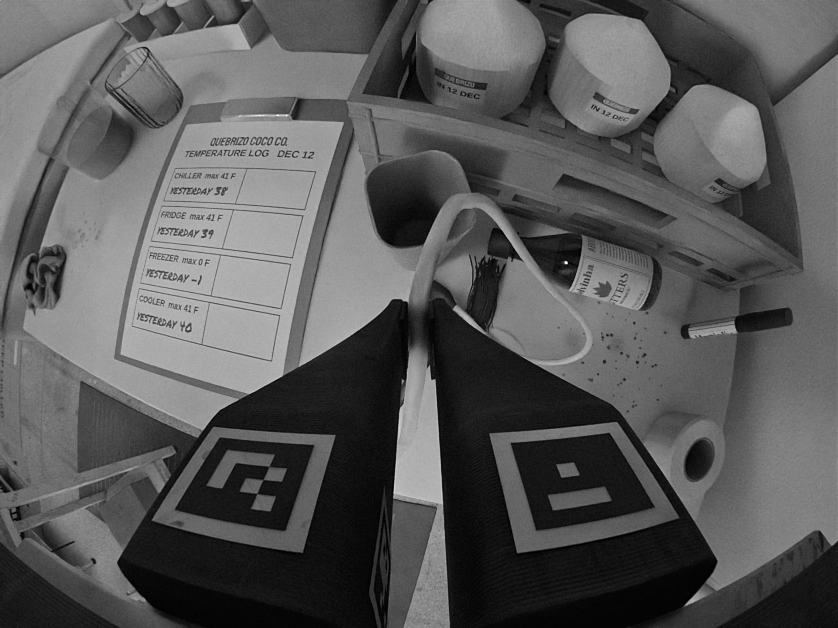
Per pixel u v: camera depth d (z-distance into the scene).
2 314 0.292
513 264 0.318
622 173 0.204
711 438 0.252
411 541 1.023
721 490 0.319
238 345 0.306
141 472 0.892
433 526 1.034
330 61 0.342
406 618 0.995
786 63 0.218
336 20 0.283
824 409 0.195
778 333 0.289
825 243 0.216
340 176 0.324
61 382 1.069
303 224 0.317
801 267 0.197
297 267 0.313
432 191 0.271
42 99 0.279
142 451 1.043
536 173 0.242
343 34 0.306
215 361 0.304
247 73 0.343
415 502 1.042
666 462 0.254
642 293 0.262
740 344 0.358
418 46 0.258
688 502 0.294
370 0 0.255
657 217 0.317
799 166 0.248
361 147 0.265
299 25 0.292
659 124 0.300
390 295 0.315
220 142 0.327
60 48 0.294
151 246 0.316
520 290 0.316
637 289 0.262
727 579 0.240
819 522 0.152
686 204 0.206
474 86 0.261
